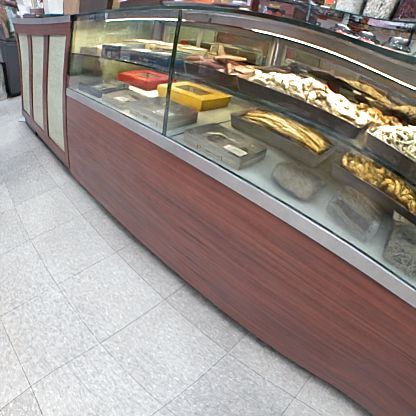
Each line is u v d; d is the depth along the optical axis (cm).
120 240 119.6
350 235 56.7
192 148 77.1
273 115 91.1
